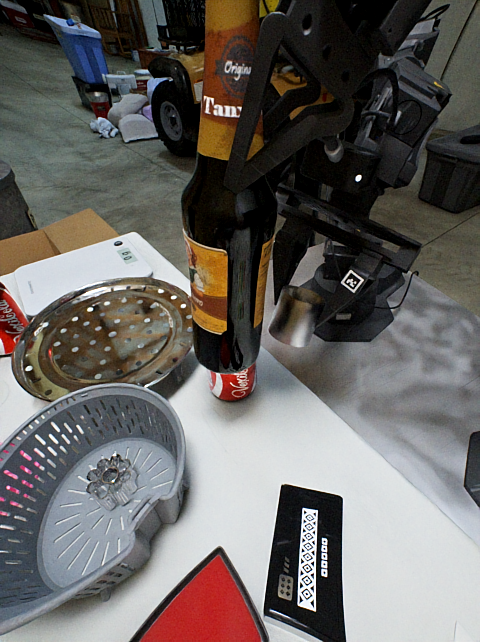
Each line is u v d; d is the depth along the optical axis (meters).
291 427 0.410
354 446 0.392
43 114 4.603
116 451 0.388
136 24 9.286
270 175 2.340
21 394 0.450
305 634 0.270
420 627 0.289
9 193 1.417
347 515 0.339
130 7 9.123
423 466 0.467
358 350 0.624
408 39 0.460
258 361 0.485
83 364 0.421
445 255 2.017
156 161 3.295
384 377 0.579
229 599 0.283
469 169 2.181
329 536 0.307
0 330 0.465
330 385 0.568
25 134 3.922
